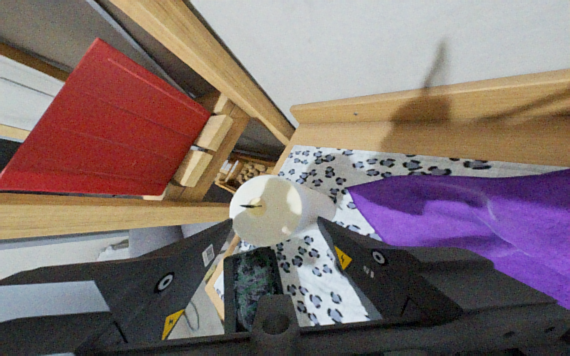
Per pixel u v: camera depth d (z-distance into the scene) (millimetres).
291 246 212
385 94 169
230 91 205
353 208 185
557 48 96
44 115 129
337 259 87
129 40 213
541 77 107
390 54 130
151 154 198
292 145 286
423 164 163
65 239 955
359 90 180
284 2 116
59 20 225
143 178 202
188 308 1373
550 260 94
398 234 152
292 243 212
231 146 266
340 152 223
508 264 111
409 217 151
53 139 137
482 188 131
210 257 81
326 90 198
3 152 3522
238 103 234
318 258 187
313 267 186
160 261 50
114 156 172
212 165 252
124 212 161
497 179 128
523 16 87
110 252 1034
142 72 163
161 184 222
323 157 236
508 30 95
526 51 102
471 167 142
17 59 388
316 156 244
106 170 172
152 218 186
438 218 137
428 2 93
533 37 94
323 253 186
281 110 289
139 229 979
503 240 112
